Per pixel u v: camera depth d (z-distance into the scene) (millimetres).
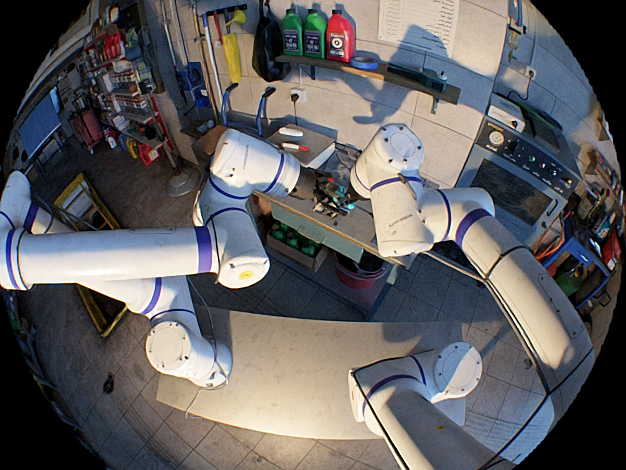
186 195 2368
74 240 274
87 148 3178
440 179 1127
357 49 887
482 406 1116
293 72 1153
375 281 1558
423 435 254
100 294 1833
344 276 1463
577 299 1184
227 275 420
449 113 868
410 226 391
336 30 762
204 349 640
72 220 2965
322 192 584
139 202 2358
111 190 2535
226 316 896
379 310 1638
